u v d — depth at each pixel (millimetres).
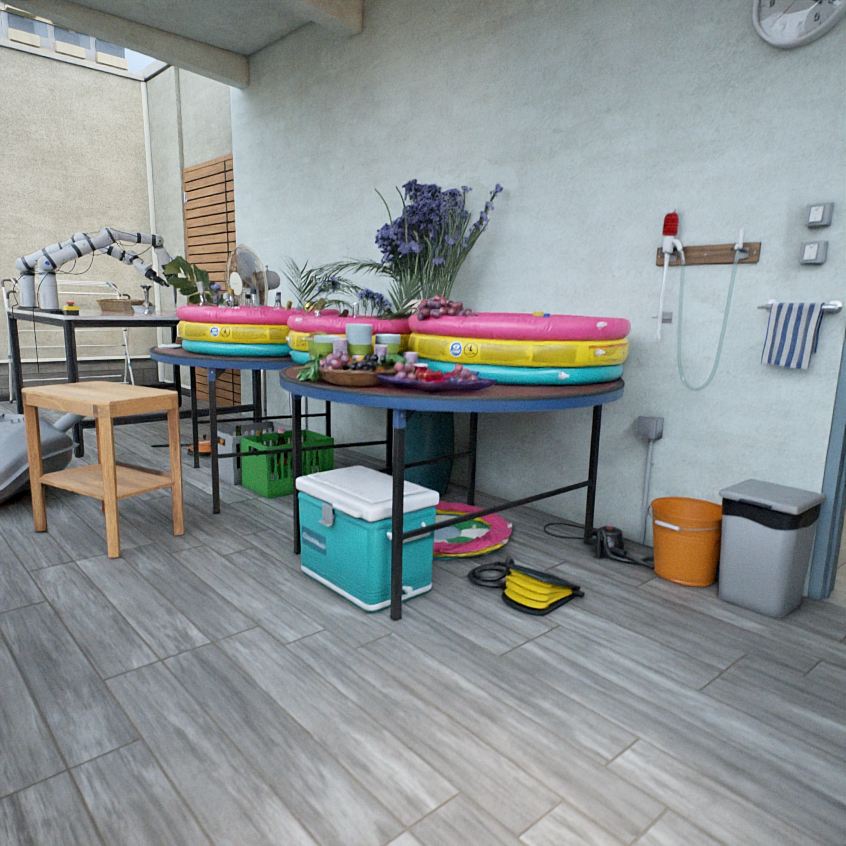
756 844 1275
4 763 1443
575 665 1859
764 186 2309
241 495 3353
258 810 1318
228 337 2936
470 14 3227
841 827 1326
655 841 1271
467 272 3422
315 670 1803
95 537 2743
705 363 2527
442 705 1661
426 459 3301
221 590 2274
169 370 6751
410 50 3569
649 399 2718
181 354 3022
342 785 1387
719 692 1756
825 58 2143
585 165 2830
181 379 6536
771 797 1395
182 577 2373
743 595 2241
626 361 2778
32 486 2742
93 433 4739
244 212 5177
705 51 2415
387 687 1731
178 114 5926
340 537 2189
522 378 2178
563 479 3095
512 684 1760
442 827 1285
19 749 1485
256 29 4376
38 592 2240
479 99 3238
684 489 2645
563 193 2928
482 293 3358
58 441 3275
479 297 3376
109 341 6472
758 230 2337
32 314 4382
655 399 2697
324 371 2067
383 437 4125
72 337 3917
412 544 2187
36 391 2608
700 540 2344
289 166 4609
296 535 2583
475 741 1531
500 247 3235
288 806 1329
